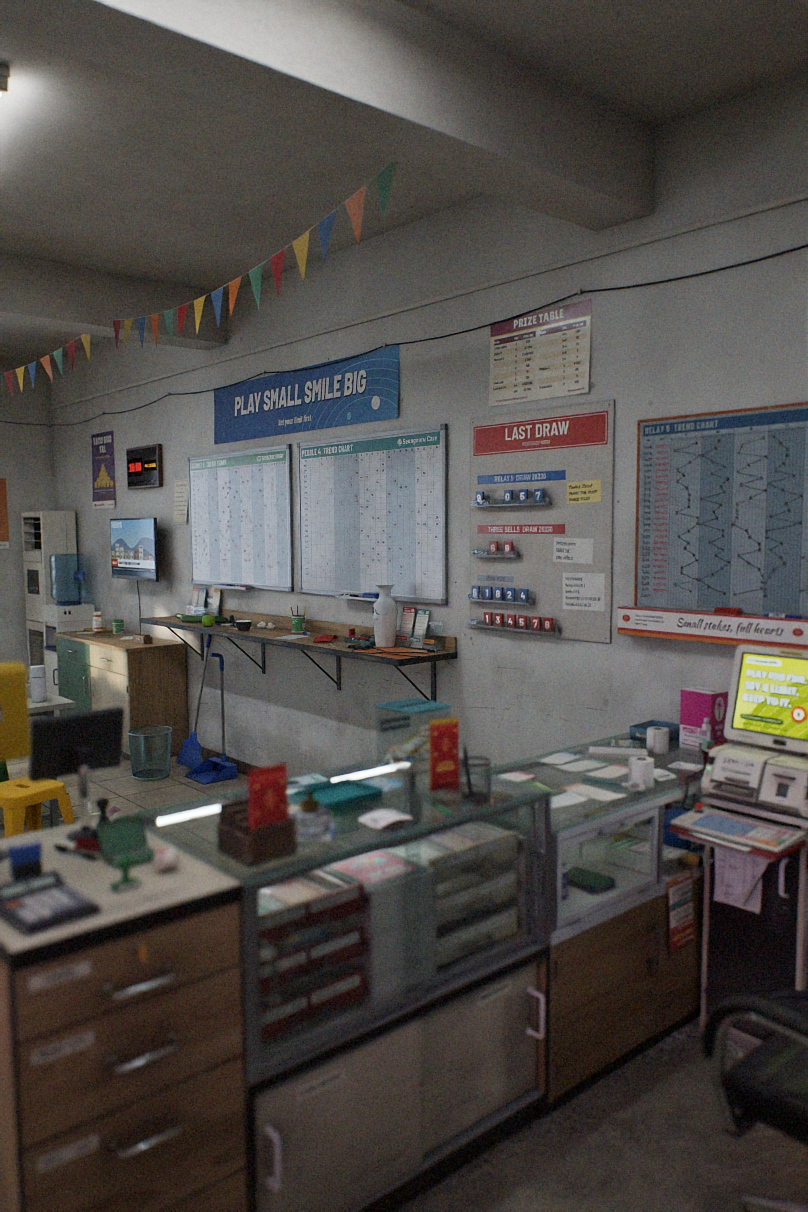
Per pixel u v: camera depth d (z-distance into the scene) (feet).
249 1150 5.773
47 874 5.478
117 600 23.339
